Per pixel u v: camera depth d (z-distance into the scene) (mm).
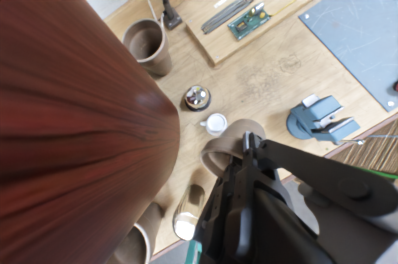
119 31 327
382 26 270
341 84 273
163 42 234
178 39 341
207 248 56
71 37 56
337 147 264
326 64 281
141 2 300
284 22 304
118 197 94
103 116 73
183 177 302
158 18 352
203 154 160
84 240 69
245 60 309
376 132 575
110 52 81
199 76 322
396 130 515
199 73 323
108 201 83
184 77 328
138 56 284
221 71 315
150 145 140
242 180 66
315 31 289
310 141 271
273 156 60
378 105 259
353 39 276
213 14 314
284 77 292
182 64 332
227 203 77
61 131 52
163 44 235
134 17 319
